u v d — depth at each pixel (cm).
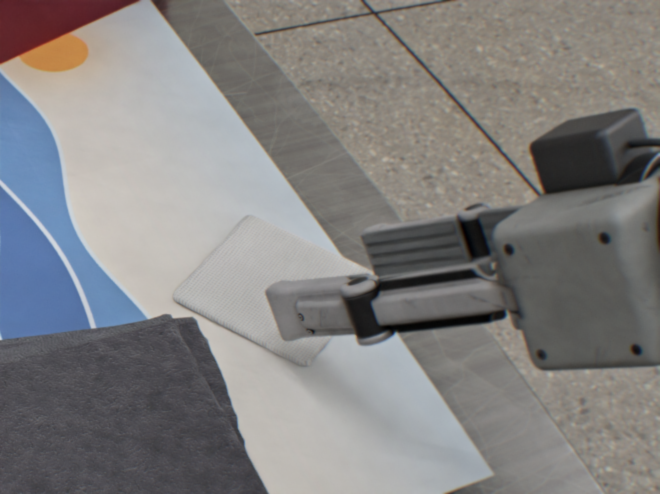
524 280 45.2
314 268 64.1
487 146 211.0
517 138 212.7
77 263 64.6
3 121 72.1
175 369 58.8
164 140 71.1
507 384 59.5
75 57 76.2
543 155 46.1
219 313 62.0
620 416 171.8
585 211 42.4
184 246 65.5
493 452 56.8
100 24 78.5
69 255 65.0
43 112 72.6
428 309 49.9
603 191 43.9
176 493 54.2
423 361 60.5
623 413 172.2
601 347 43.6
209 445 55.9
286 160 70.2
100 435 56.2
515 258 45.1
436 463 56.3
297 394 59.0
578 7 241.7
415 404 58.6
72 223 66.5
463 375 59.9
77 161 69.8
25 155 70.1
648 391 174.8
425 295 49.8
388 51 228.6
